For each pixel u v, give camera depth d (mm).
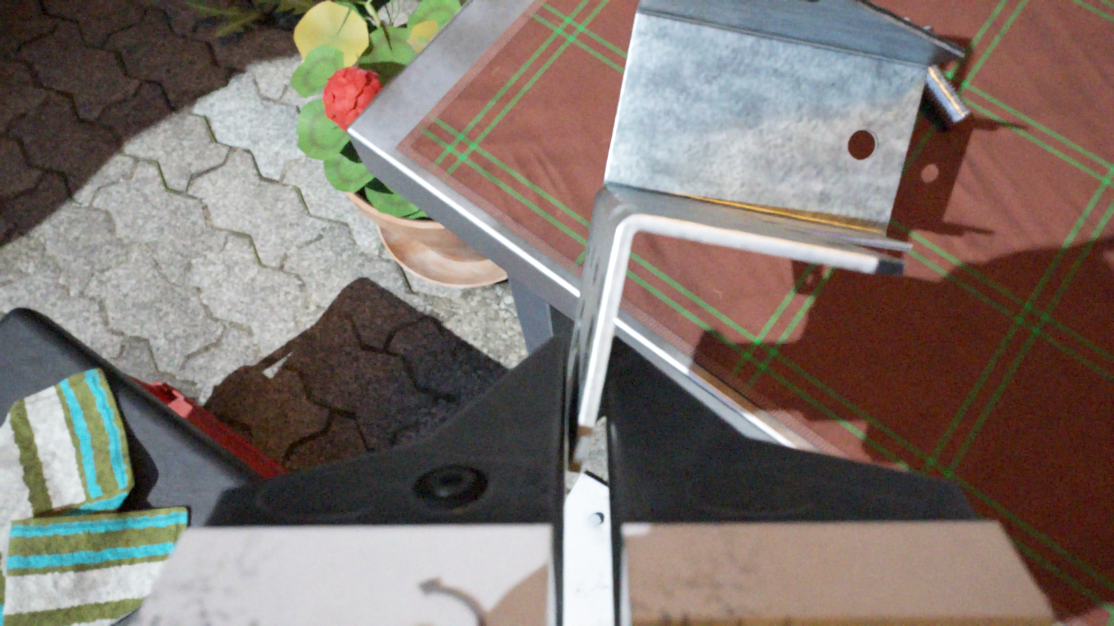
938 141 347
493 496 86
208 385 1201
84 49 1410
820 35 191
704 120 206
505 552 76
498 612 70
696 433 99
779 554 75
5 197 1317
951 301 322
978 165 342
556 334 649
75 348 808
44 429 767
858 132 349
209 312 1242
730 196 210
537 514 83
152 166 1328
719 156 208
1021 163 342
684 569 74
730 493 85
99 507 725
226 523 83
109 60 1400
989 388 310
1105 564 288
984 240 331
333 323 1229
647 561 75
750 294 326
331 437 1172
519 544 77
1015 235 331
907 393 310
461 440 99
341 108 734
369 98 735
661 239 335
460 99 360
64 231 1293
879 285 325
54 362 798
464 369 1200
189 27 1420
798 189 210
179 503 749
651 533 78
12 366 798
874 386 312
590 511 1114
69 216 1302
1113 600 284
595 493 1121
